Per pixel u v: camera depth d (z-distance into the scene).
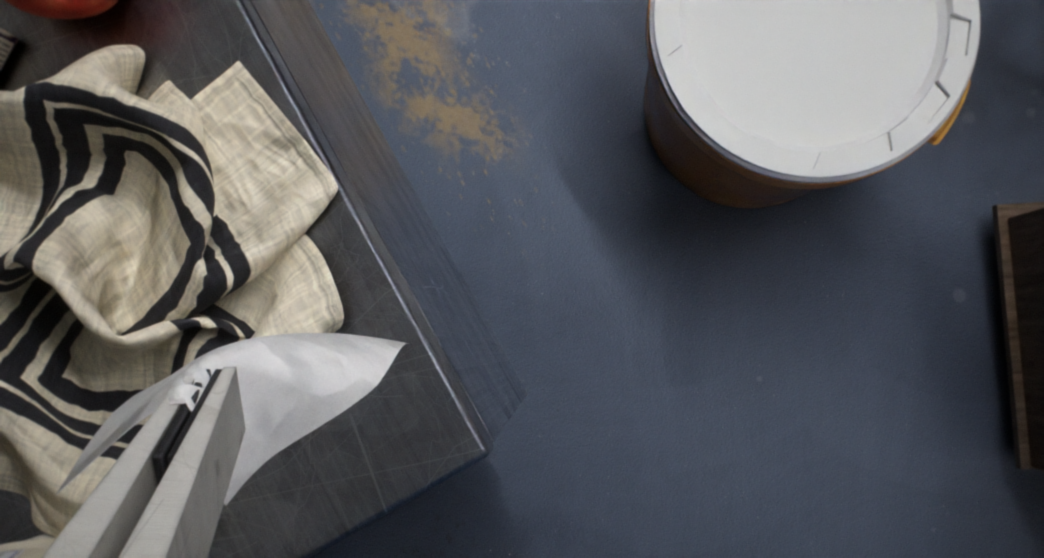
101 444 0.205
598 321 1.396
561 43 1.429
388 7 1.441
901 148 1.030
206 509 0.180
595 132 1.417
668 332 1.392
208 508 0.181
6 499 0.501
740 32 1.066
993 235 1.387
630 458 1.380
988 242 1.387
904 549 1.358
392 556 1.380
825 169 1.031
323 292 0.484
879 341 1.381
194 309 0.479
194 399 0.198
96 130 0.485
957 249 1.388
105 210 0.493
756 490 1.371
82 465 0.201
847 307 1.386
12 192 0.511
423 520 1.382
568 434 1.385
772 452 1.374
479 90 1.427
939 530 1.359
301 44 0.730
